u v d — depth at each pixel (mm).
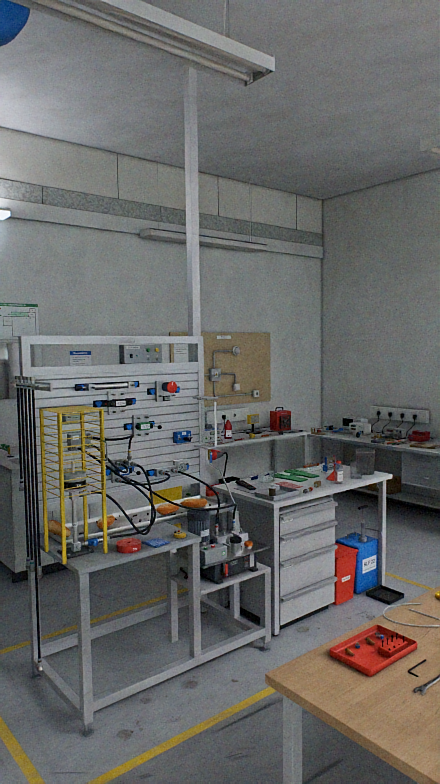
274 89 4030
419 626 1880
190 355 3751
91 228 5186
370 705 1470
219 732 2654
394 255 6334
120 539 2959
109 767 2441
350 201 6753
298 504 3682
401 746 1319
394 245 6327
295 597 3569
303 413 7089
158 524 3203
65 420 3099
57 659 3298
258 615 3687
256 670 3160
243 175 6034
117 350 5419
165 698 2917
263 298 6562
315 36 3349
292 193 6748
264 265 6545
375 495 6709
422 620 1921
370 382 6684
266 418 6694
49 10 1820
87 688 2624
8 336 4766
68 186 5016
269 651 3355
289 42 3411
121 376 3362
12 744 2590
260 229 6450
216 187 6038
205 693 2955
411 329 6224
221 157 5455
